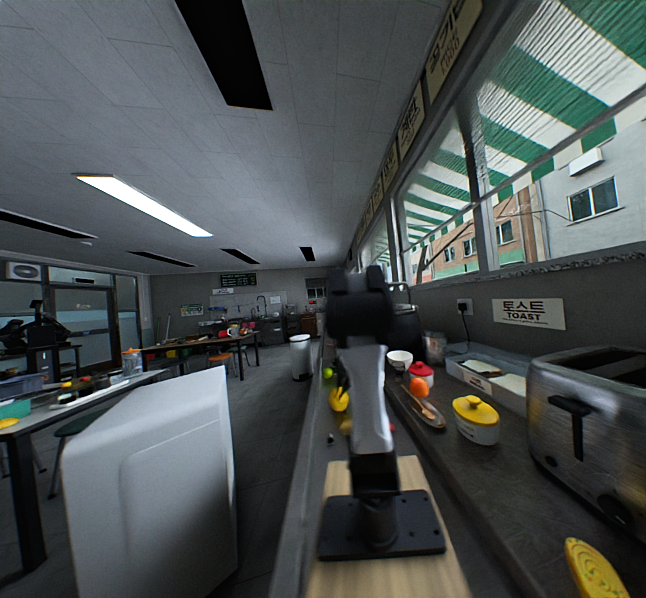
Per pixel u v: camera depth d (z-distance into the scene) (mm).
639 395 176
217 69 856
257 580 636
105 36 720
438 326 1021
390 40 826
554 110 450
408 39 827
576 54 394
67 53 751
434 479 312
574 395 220
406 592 180
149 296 4758
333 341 1511
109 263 3601
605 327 388
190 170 1482
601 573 150
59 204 1709
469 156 755
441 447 329
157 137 1176
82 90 885
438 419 401
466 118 725
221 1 659
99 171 1388
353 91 1027
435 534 220
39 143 1116
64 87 863
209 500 613
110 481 476
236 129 1183
